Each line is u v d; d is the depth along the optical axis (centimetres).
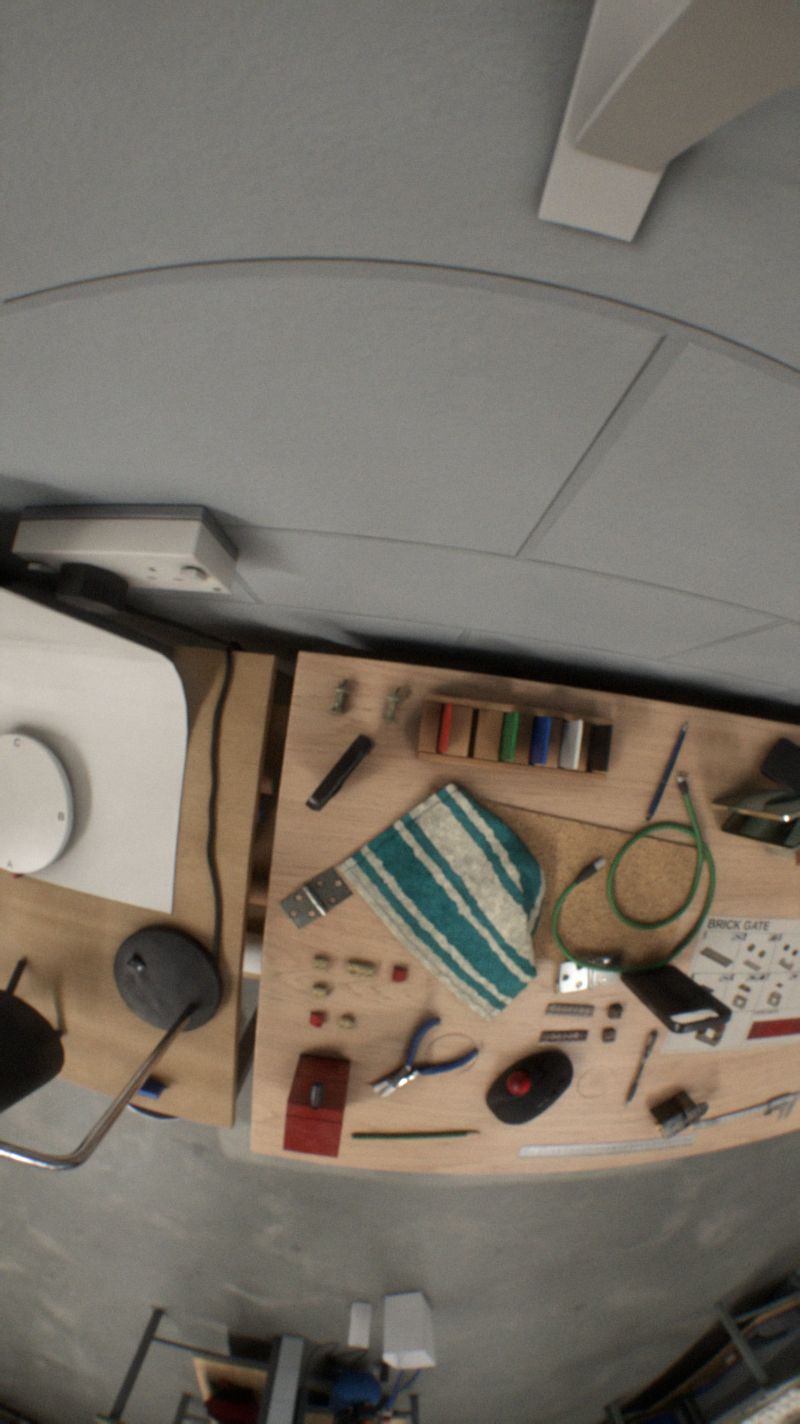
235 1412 100.2
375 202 9.0
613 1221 138.6
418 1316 123.3
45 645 55.8
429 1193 140.5
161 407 19.5
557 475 22.2
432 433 20.5
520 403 17.4
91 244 9.8
